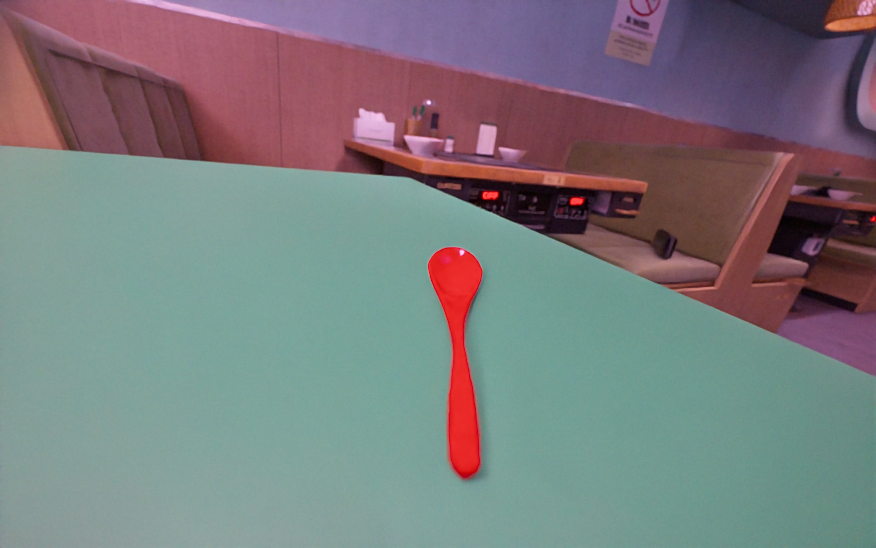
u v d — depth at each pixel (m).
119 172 0.479
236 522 0.085
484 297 0.229
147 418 0.110
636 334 0.205
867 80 3.447
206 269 0.219
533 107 2.266
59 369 0.125
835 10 2.070
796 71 3.144
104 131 0.790
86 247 0.228
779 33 2.901
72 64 0.710
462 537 0.088
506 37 2.057
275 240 0.287
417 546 0.085
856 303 2.542
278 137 1.822
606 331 0.204
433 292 0.227
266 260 0.244
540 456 0.114
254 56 1.660
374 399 0.130
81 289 0.178
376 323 0.181
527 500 0.099
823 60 3.215
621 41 2.326
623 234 2.144
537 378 0.153
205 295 0.188
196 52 1.581
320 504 0.091
